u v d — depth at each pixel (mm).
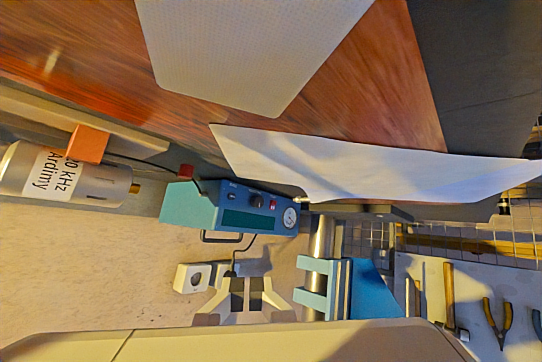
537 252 821
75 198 212
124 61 120
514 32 85
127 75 133
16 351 88
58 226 422
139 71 128
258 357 91
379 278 654
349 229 1407
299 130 180
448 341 103
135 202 499
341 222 1236
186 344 95
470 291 827
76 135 197
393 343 101
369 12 80
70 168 202
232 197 408
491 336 765
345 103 136
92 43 110
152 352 91
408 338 104
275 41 79
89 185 212
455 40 91
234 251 657
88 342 94
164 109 170
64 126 210
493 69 104
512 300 757
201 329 103
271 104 119
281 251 902
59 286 418
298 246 991
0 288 366
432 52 98
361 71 109
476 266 835
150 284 534
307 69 91
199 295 627
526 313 731
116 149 269
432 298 890
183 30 79
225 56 89
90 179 212
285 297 905
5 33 110
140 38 103
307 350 95
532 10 77
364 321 112
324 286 675
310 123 166
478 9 79
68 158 202
